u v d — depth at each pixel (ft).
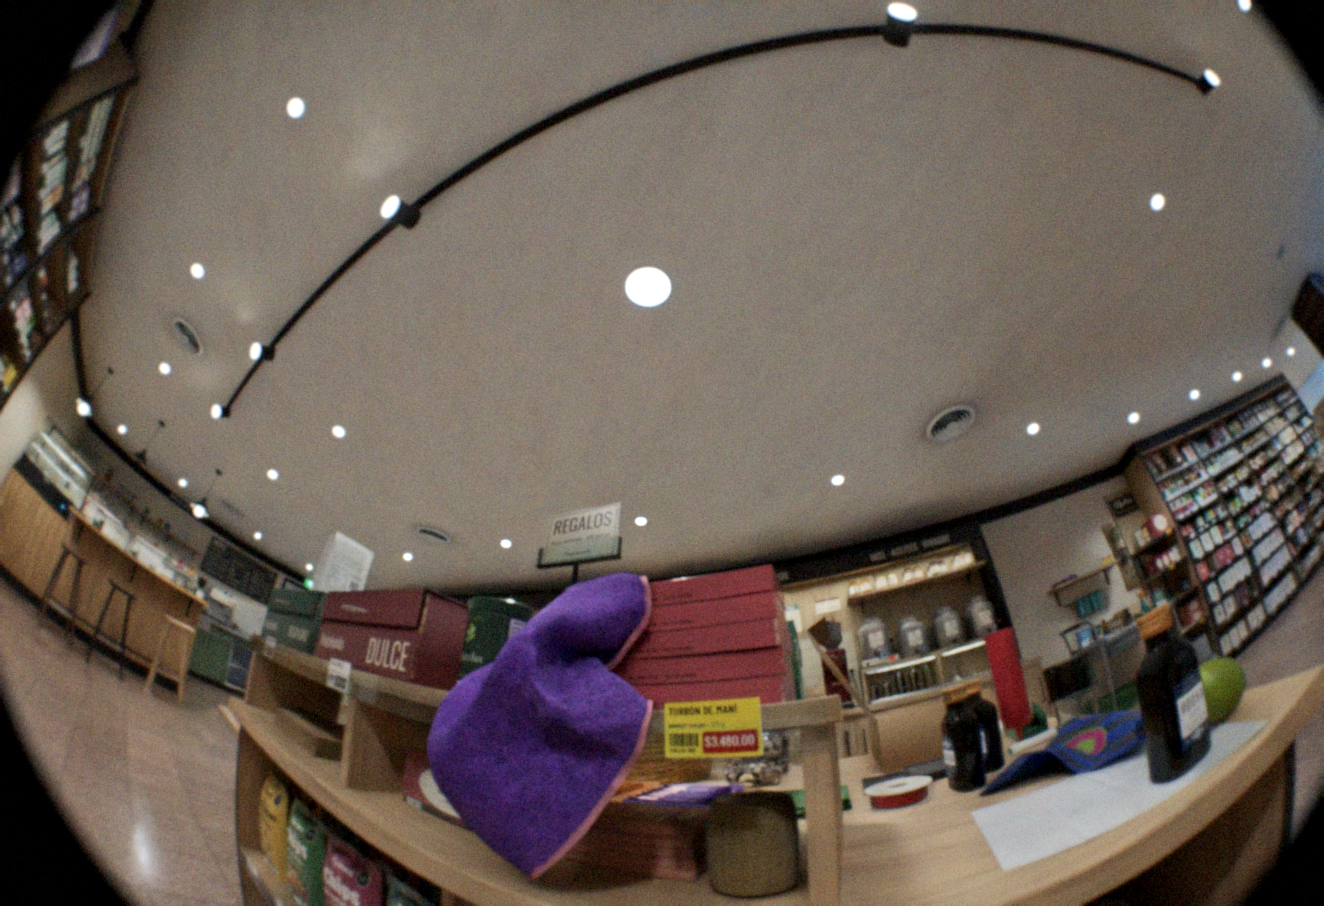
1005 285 4.196
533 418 6.162
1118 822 0.239
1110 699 4.282
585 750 0.678
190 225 2.309
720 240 4.013
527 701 0.722
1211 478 5.222
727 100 2.805
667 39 2.314
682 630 0.975
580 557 1.748
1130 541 6.785
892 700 6.644
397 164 2.893
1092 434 6.901
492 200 3.448
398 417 5.971
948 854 0.502
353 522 9.259
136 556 4.239
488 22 1.948
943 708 1.732
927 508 9.117
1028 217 3.359
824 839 0.509
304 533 10.233
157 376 4.088
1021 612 7.529
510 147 2.972
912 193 3.420
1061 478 8.496
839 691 7.609
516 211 3.588
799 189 3.519
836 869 0.456
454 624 1.322
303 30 1.256
